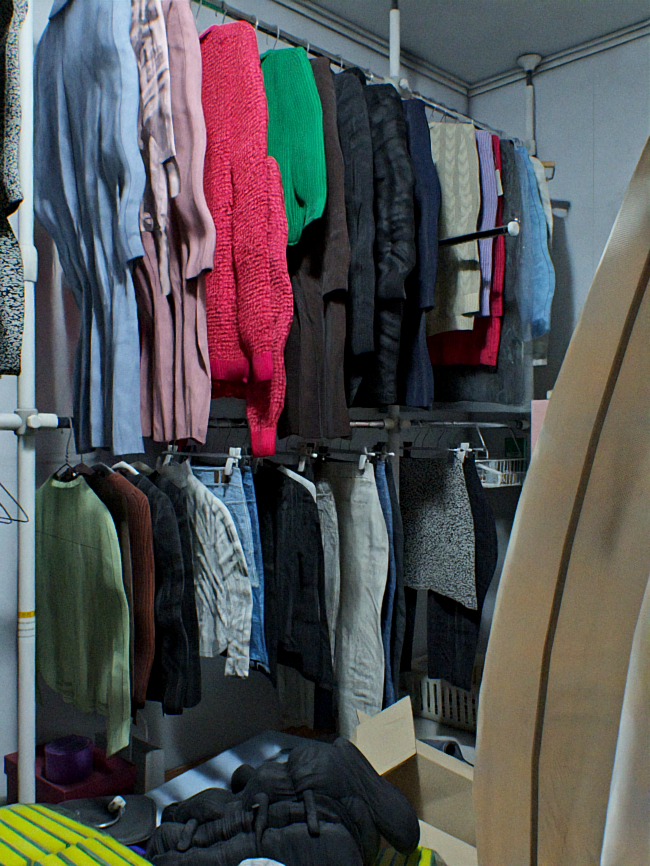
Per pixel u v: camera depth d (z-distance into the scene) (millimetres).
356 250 1865
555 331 2829
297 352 1909
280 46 2408
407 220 1927
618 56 2658
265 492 1763
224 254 1716
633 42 2622
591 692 117
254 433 1697
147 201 1554
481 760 138
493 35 2663
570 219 2786
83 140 1556
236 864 1085
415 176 1947
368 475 2027
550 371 2844
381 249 1967
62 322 1928
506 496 2977
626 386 114
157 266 1657
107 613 1450
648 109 2587
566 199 2796
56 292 1916
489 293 2279
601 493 116
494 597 3016
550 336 2843
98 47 1474
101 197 1477
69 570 1587
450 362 2440
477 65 2884
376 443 2727
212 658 2249
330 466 2147
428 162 2031
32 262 1546
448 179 2279
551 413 125
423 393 2065
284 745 2003
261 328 1616
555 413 125
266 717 2391
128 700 1397
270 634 1739
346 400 1950
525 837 128
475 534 2273
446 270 2295
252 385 1714
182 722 2180
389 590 2029
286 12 2424
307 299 1841
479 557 2268
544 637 124
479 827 138
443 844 1418
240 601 1578
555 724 122
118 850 869
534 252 2379
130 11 1462
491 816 134
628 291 115
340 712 2123
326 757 1181
